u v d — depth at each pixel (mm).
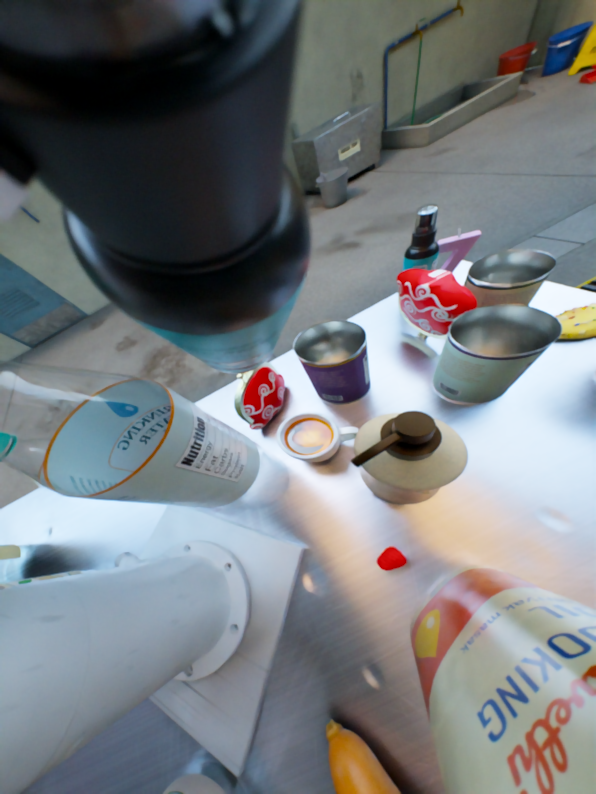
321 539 261
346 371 267
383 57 2453
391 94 2692
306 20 2106
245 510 305
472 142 2372
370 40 2333
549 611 101
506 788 61
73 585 154
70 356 2712
